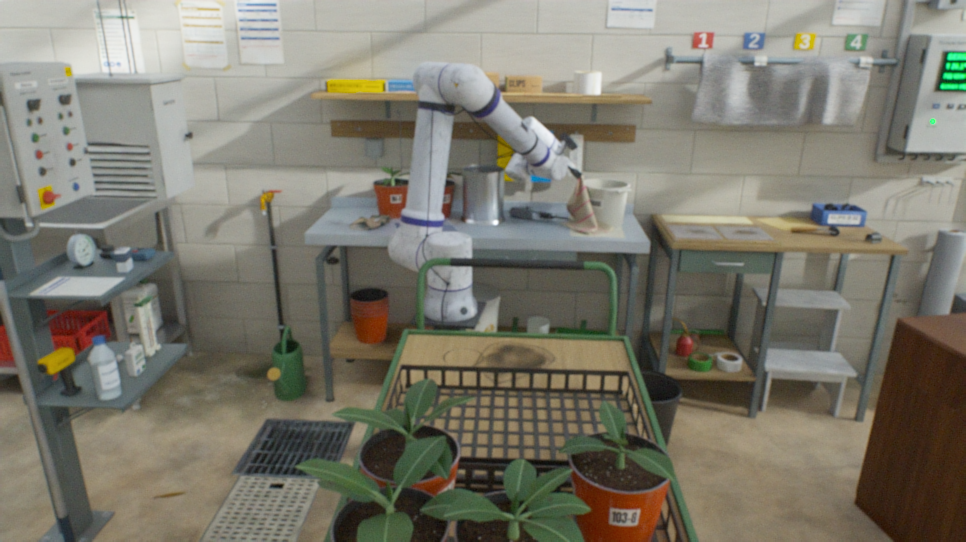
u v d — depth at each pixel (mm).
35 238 2890
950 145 2984
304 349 3703
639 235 2985
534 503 1046
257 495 2760
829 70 2924
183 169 2507
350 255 3502
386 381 1819
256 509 2538
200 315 3666
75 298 1959
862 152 3190
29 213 1868
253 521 2477
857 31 3013
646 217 3352
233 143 3334
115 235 3005
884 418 2416
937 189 3230
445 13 3078
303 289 3582
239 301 3625
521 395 1773
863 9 2980
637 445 1322
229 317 3661
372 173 3349
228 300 3627
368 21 3107
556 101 2951
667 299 2982
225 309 3646
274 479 2728
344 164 3341
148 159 2348
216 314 3659
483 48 3121
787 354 3233
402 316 3605
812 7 2990
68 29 3190
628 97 3006
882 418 2425
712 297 3476
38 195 1883
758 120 3037
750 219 3207
